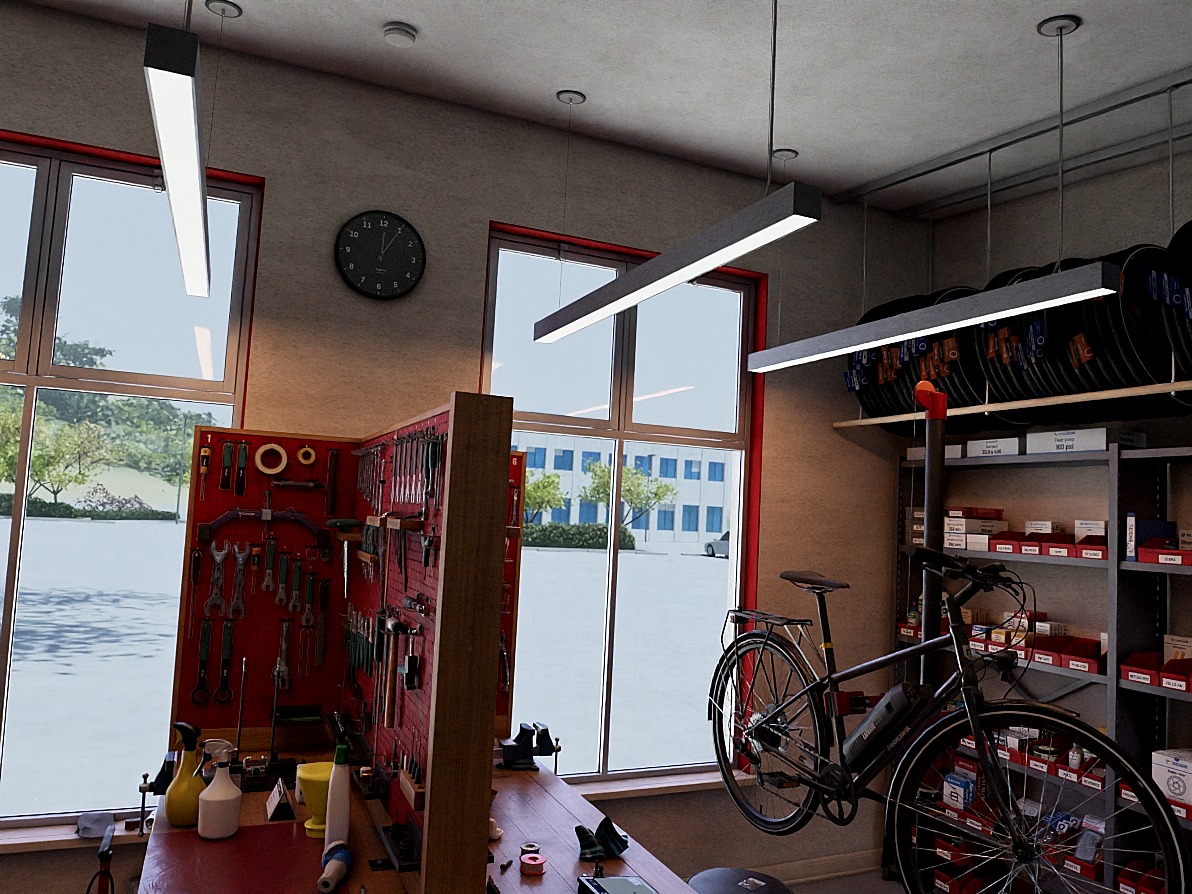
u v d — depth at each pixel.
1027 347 3.198
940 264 4.796
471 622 1.888
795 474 4.390
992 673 4.257
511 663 3.544
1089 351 3.058
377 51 3.279
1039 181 4.063
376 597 2.759
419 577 2.199
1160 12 2.533
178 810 2.350
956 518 4.127
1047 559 3.643
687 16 2.825
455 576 1.878
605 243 4.009
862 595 4.530
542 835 2.465
